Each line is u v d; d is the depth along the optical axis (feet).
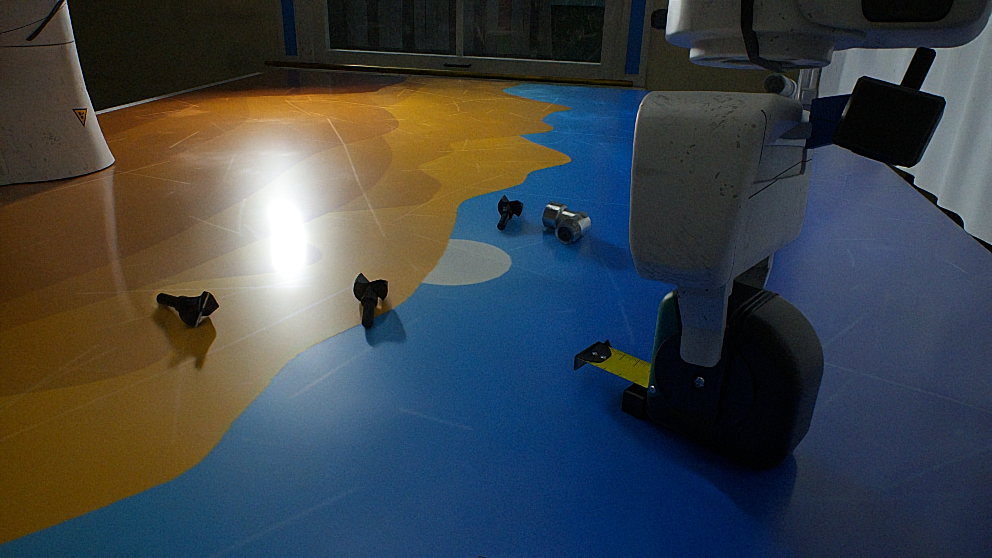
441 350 1.500
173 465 1.135
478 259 1.976
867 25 0.912
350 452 1.178
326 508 1.055
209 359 1.440
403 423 1.256
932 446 1.236
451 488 1.103
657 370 1.205
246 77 4.985
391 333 1.564
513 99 4.439
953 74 2.605
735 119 0.832
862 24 0.913
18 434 1.198
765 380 1.081
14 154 2.483
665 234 0.870
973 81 2.410
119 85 7.189
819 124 1.022
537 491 1.102
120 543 0.981
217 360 1.438
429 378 1.396
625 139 3.457
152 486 1.089
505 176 2.778
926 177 2.752
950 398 1.381
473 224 2.246
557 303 1.728
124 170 2.710
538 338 1.561
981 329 1.660
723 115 0.841
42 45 2.471
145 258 1.918
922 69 0.912
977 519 1.071
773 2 0.939
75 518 1.022
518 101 4.376
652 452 1.199
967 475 1.166
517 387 1.375
